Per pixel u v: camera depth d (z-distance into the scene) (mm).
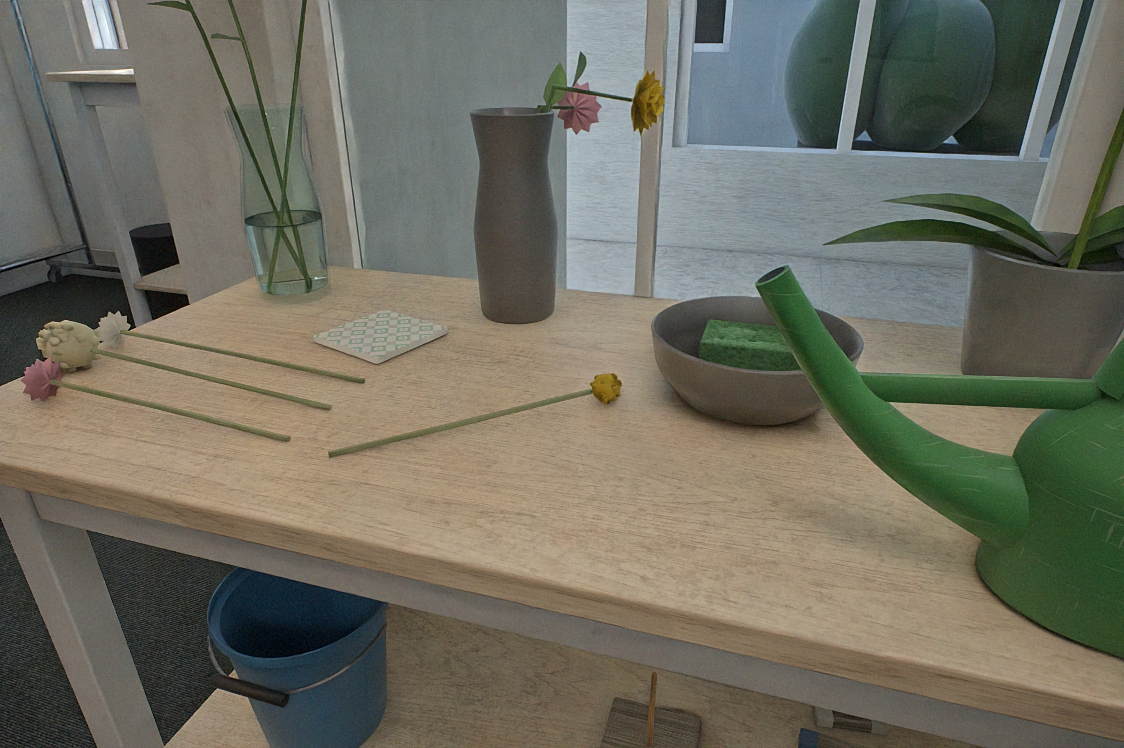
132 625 1316
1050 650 366
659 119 871
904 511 474
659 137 881
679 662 465
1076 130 742
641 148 892
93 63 2845
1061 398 359
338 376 657
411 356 708
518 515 471
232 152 1008
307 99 994
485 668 954
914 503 482
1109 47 706
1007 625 382
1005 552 388
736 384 537
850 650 370
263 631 877
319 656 730
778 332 610
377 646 815
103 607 698
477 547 441
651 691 786
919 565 425
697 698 909
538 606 425
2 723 1127
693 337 675
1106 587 349
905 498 487
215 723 878
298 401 611
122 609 1353
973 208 638
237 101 972
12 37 2876
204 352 718
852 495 491
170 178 1075
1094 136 740
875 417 384
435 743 852
